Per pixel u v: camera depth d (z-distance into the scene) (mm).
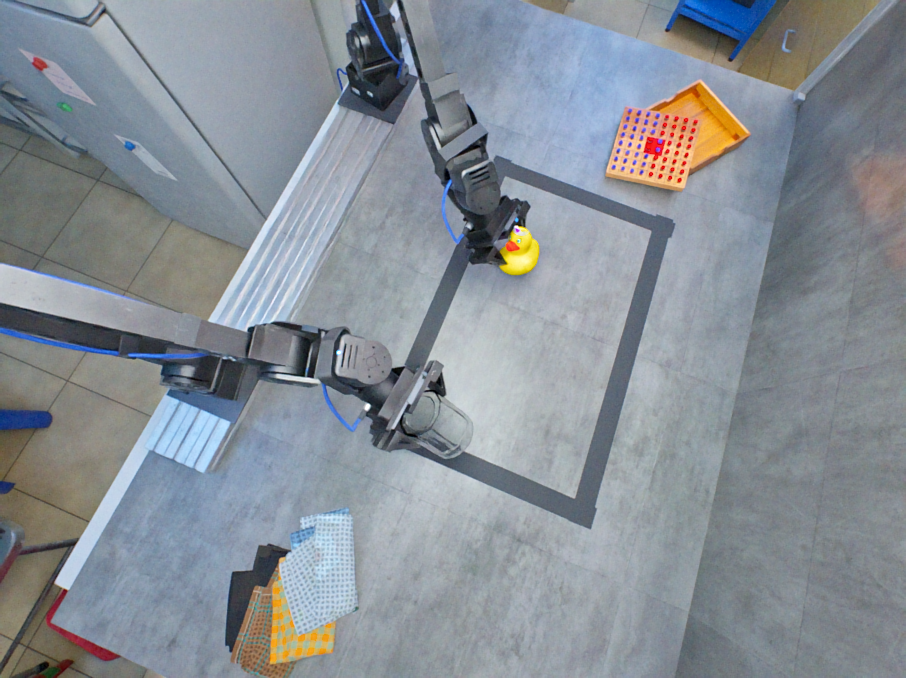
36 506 1568
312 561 745
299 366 563
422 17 578
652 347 892
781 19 1861
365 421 834
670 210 979
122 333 446
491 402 851
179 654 723
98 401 1673
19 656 1446
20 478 1592
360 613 748
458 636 743
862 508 531
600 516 802
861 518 528
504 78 1063
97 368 1707
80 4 771
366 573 764
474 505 800
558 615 756
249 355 515
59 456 1616
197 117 1097
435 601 756
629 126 987
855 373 615
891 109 748
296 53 1363
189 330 477
